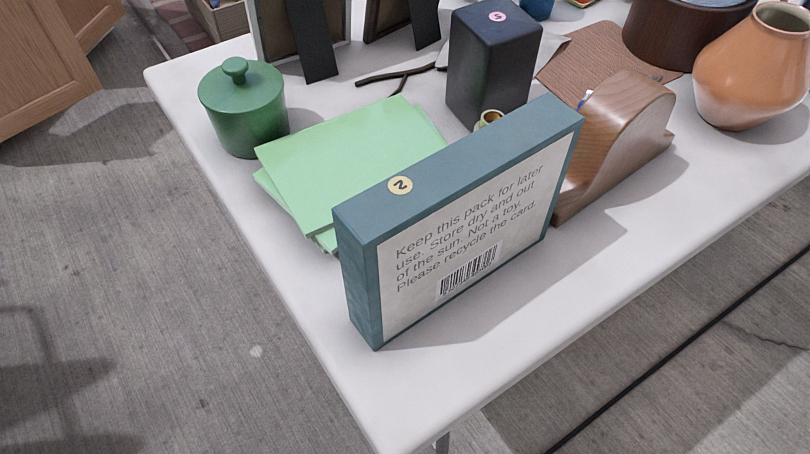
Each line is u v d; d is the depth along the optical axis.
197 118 0.828
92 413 1.295
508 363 0.587
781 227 1.631
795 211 1.669
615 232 0.695
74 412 1.297
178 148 1.839
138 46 2.192
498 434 1.262
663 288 1.502
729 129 0.802
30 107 1.752
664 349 1.392
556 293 0.640
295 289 0.643
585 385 1.334
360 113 0.780
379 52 0.931
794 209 1.673
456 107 0.812
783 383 1.339
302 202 0.678
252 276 1.527
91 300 1.481
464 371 0.581
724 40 0.750
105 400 1.314
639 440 1.255
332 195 0.685
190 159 1.807
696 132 0.808
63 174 1.765
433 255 0.525
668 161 0.772
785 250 1.580
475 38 0.694
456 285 0.611
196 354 1.384
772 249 1.582
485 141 0.510
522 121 0.527
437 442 0.978
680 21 0.833
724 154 0.780
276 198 0.695
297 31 0.828
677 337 1.413
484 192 0.504
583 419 1.285
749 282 1.514
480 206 0.517
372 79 0.876
